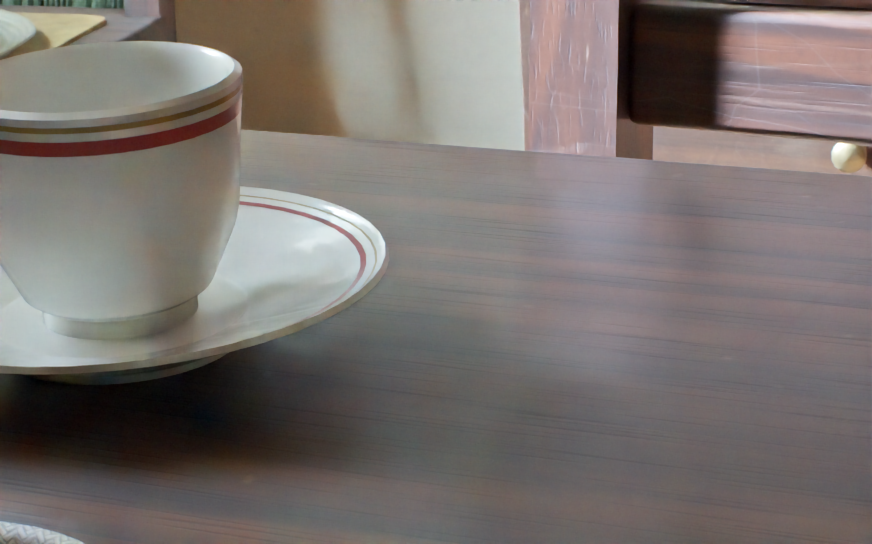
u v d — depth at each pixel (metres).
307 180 0.585
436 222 0.548
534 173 0.580
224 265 0.505
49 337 0.472
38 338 0.472
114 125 0.442
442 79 2.249
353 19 2.266
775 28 0.797
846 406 0.433
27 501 0.413
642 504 0.398
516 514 0.397
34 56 0.488
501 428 0.432
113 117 0.441
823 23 0.789
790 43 0.796
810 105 0.797
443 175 0.583
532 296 0.497
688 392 0.443
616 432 0.427
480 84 2.234
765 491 0.400
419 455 0.422
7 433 0.442
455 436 0.430
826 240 0.521
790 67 0.797
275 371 0.465
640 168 0.579
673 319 0.480
